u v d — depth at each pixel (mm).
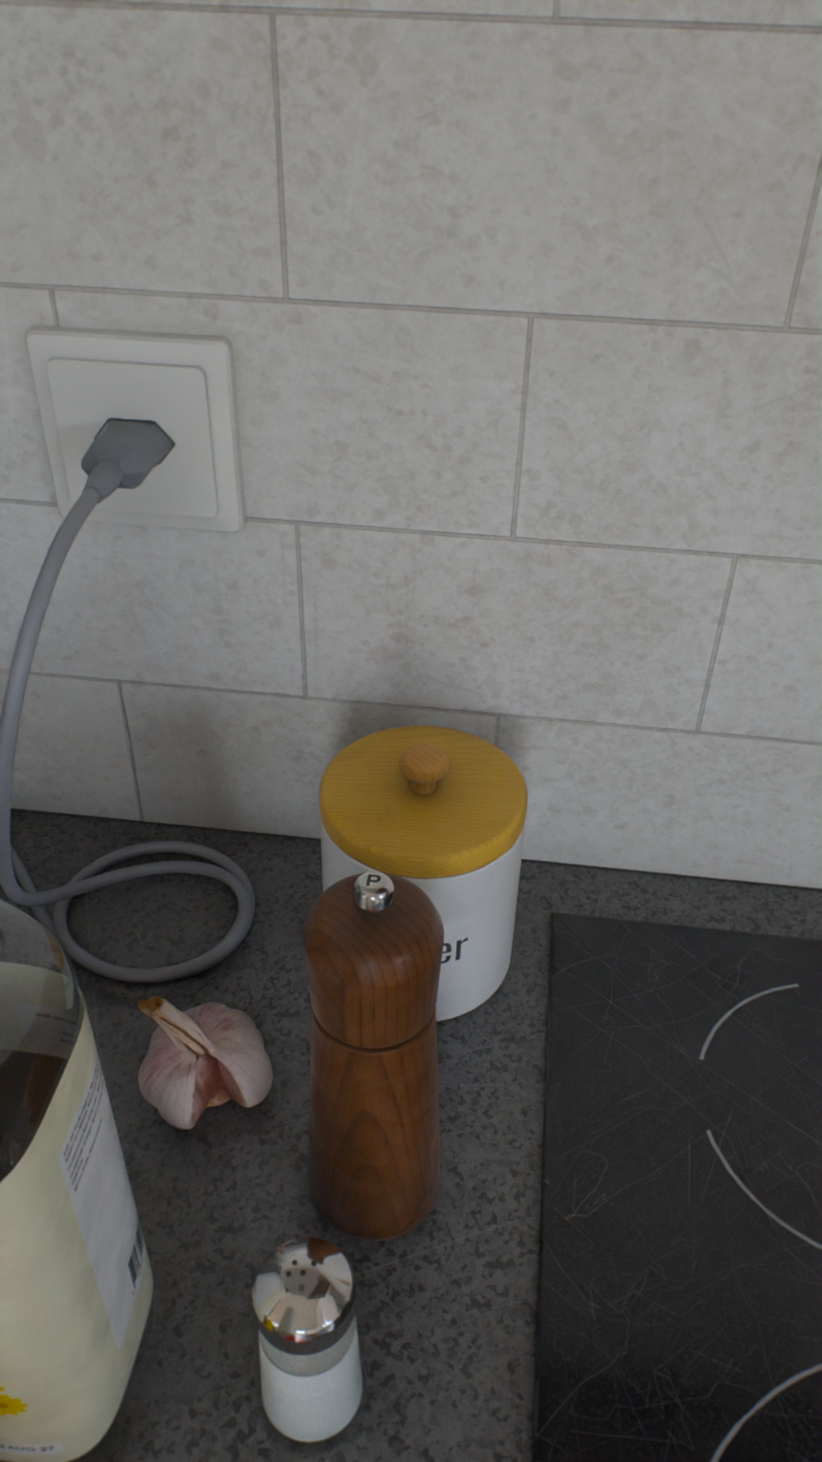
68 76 419
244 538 530
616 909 605
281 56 407
